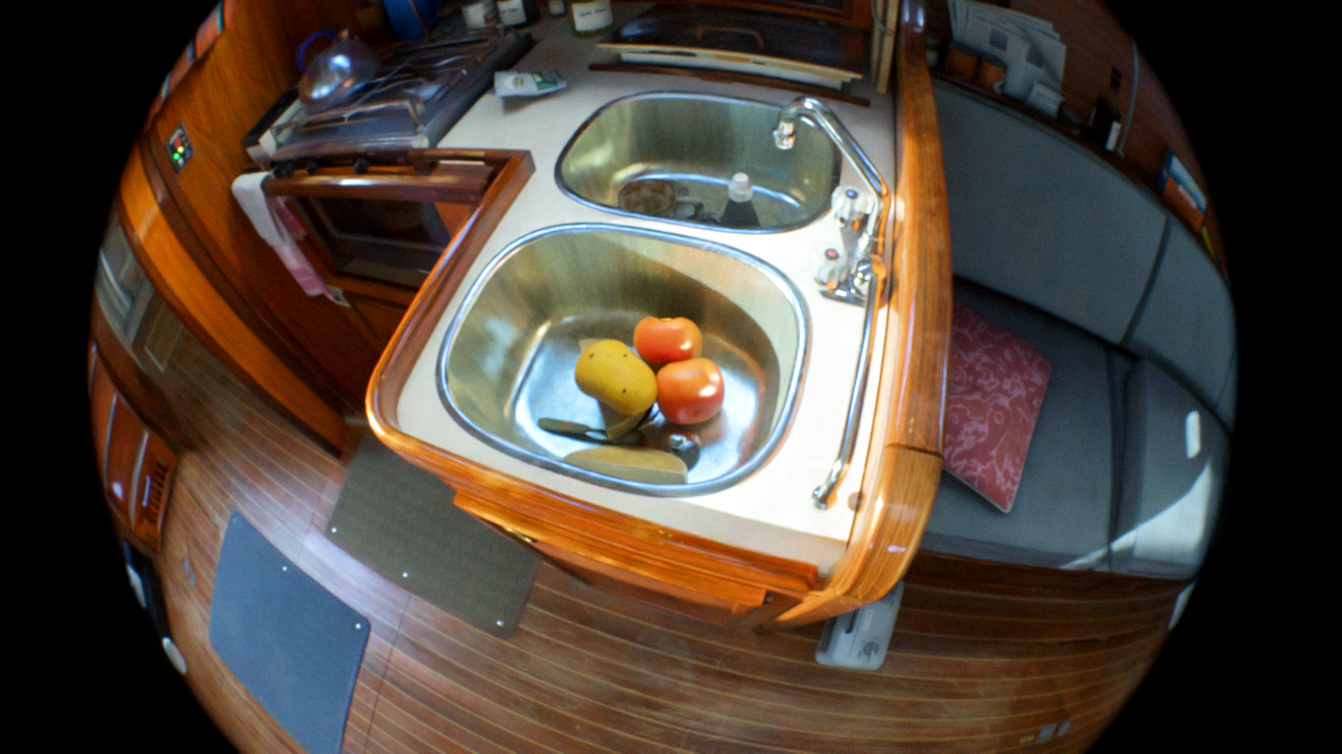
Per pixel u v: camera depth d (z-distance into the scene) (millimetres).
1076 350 985
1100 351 981
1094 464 846
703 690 1123
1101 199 776
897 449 332
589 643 1205
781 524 447
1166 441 708
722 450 646
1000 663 1020
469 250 610
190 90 533
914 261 406
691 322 656
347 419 1519
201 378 1766
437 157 702
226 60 617
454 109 795
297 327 1238
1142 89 624
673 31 823
